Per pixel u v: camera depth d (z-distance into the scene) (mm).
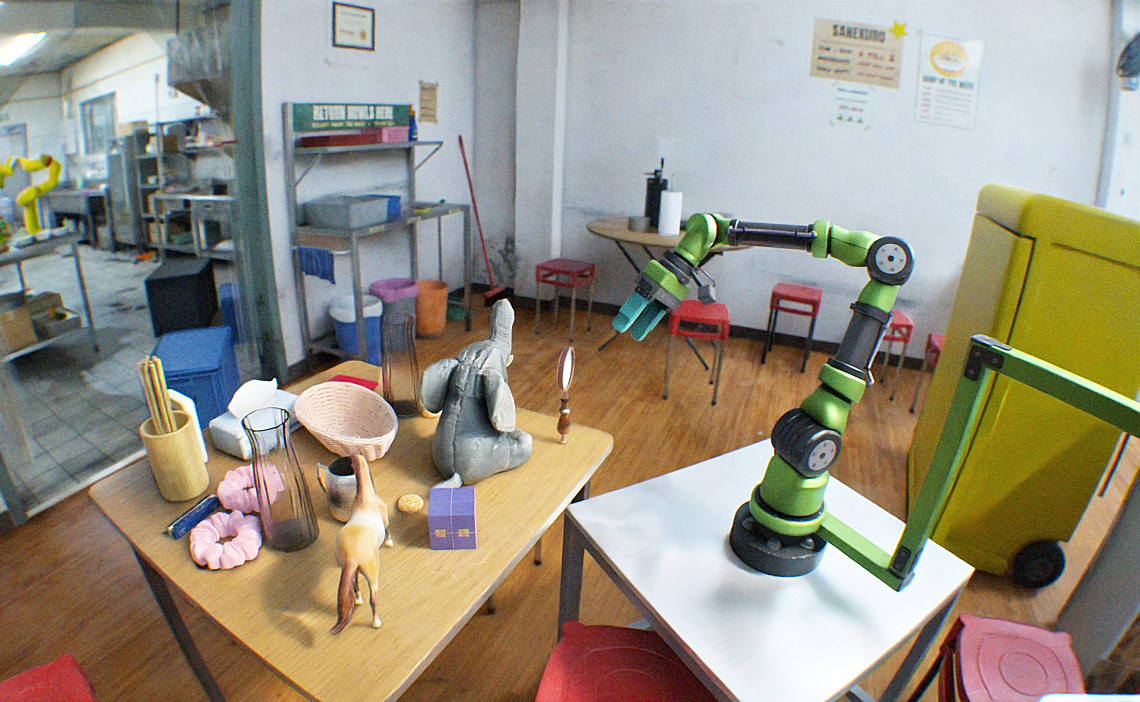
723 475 1114
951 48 2608
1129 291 1123
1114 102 2168
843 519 967
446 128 3771
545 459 998
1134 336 1151
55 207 6549
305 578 683
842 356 791
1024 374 522
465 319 3675
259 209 2487
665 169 3615
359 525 618
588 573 1701
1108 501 1860
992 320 1404
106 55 5902
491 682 1298
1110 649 882
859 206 3173
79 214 7435
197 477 812
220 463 912
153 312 3331
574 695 816
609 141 3704
